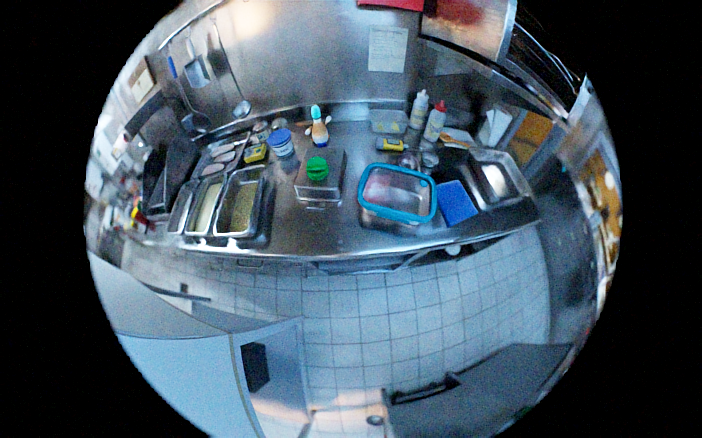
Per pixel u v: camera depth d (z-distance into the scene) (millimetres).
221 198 460
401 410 440
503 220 473
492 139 635
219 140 675
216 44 272
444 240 452
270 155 634
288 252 445
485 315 984
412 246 448
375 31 373
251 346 672
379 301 1147
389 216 430
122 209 443
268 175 581
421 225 478
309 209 509
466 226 470
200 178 577
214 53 304
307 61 477
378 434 438
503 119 512
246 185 553
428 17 258
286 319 796
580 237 521
